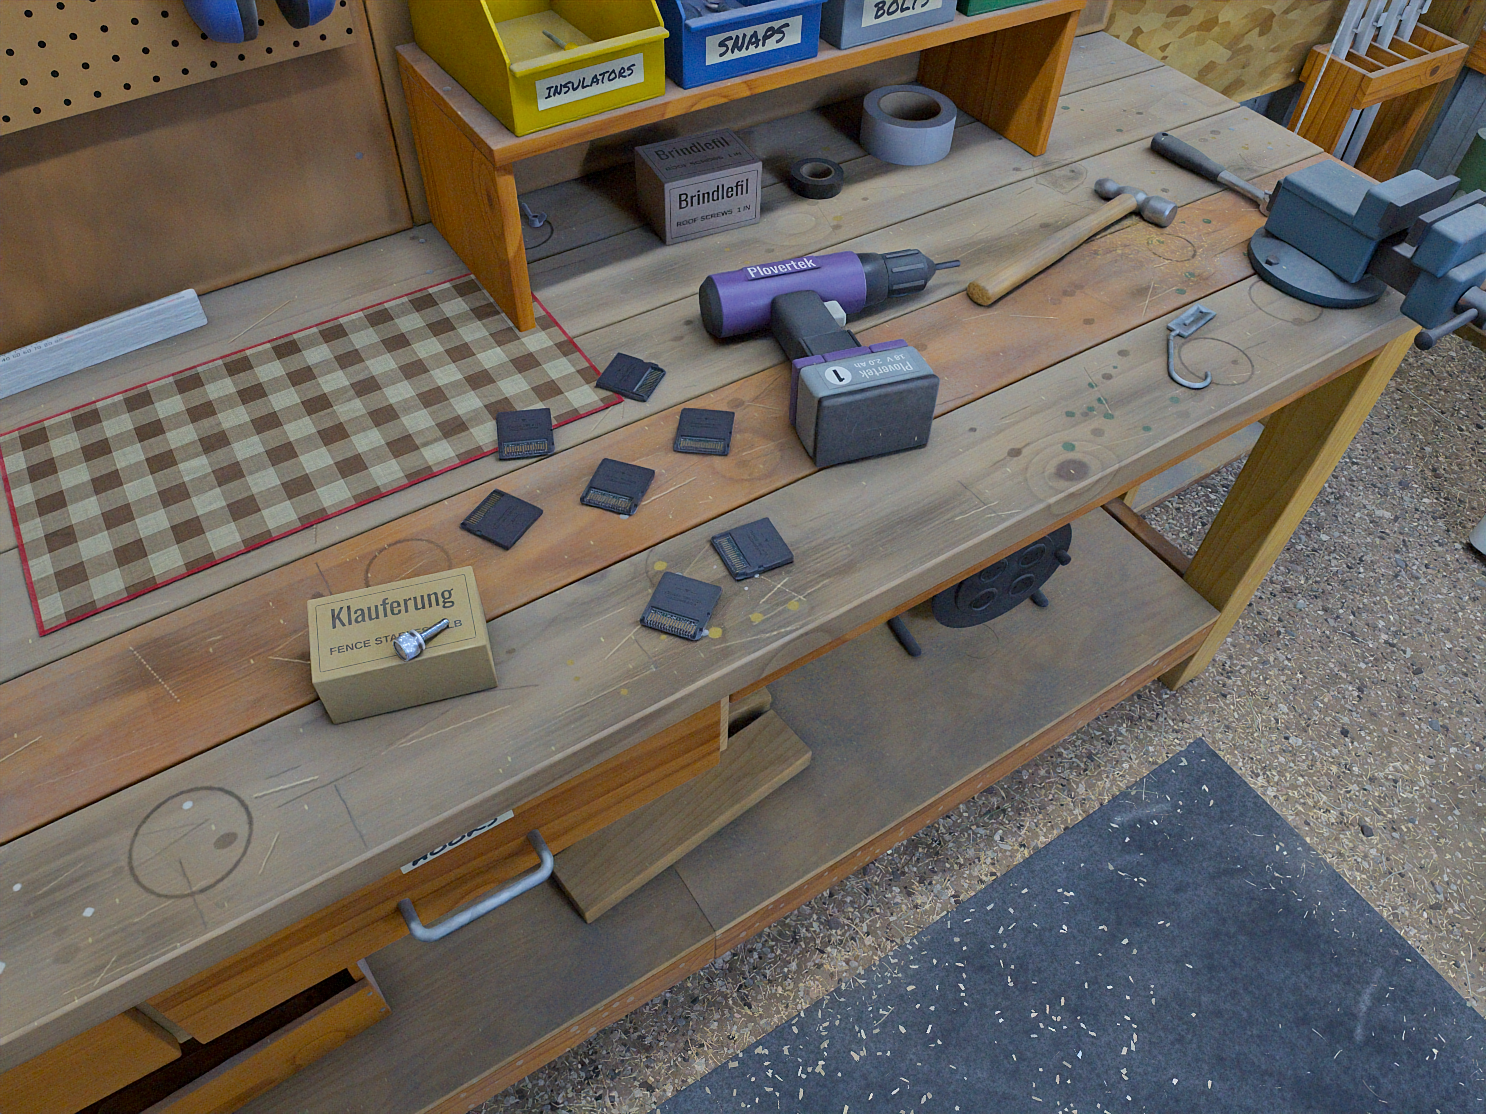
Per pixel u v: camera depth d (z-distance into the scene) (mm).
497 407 957
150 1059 736
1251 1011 1497
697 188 1098
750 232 1155
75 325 1005
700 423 941
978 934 1566
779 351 1023
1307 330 1074
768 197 1203
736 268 1110
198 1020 737
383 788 711
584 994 1266
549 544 855
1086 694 1566
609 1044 1453
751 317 1000
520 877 1359
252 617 800
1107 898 1607
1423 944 1567
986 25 1083
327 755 726
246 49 906
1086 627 1647
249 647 782
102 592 809
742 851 1392
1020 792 1725
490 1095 1274
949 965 1535
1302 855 1658
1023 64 1234
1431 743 1802
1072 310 1080
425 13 940
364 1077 1195
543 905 1336
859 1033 1469
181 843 680
